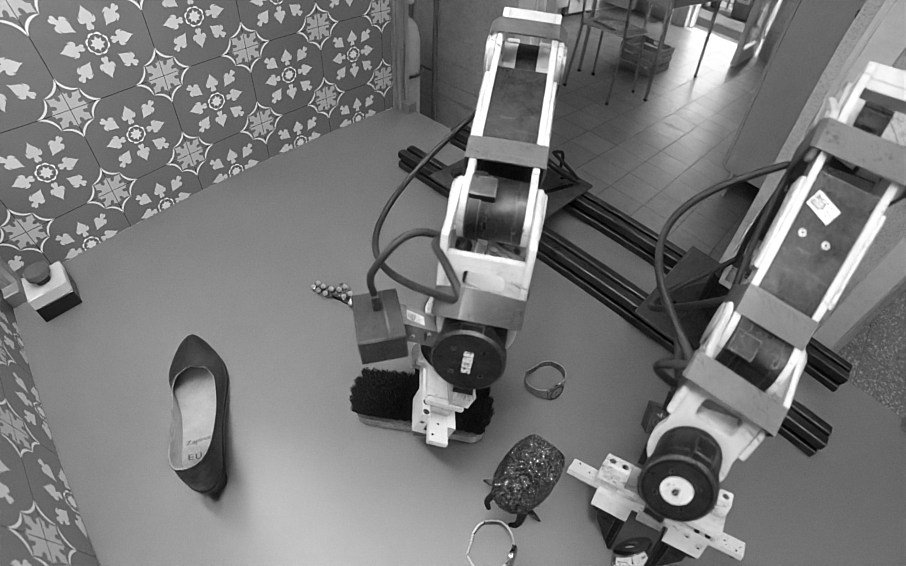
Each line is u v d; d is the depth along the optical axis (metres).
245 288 0.732
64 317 0.670
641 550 0.452
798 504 0.528
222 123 0.851
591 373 0.659
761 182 2.085
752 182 2.122
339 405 0.607
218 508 0.503
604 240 0.852
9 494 0.374
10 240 0.664
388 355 0.442
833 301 0.307
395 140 1.046
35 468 0.446
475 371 0.381
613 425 0.605
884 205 0.287
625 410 0.621
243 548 0.476
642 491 0.335
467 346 0.368
